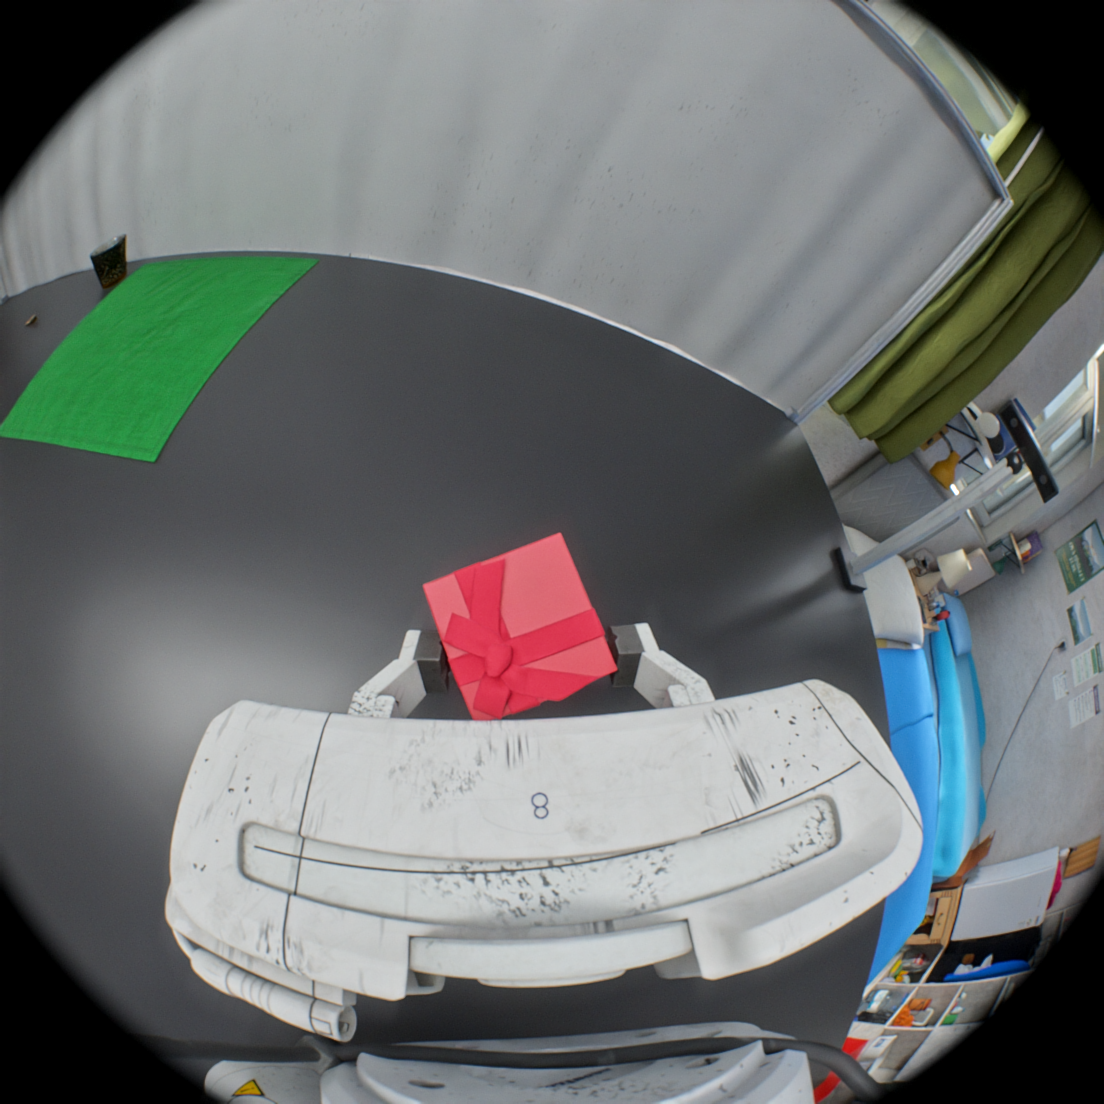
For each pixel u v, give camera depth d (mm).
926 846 701
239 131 163
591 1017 120
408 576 234
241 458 220
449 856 61
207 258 292
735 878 55
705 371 540
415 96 203
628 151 281
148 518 172
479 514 274
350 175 280
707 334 507
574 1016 119
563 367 396
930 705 1035
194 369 228
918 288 321
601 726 92
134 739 115
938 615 1408
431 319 361
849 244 319
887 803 55
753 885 51
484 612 128
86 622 122
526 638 128
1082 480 628
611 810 72
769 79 146
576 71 188
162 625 154
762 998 138
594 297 469
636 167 298
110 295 204
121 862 66
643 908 52
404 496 258
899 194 212
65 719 86
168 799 111
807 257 359
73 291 169
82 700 101
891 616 980
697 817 68
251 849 52
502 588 132
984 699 1412
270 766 71
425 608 230
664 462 381
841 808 62
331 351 293
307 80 140
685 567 325
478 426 312
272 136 194
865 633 409
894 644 1092
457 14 105
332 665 193
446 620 129
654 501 348
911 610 1055
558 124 253
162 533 174
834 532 483
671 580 312
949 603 1522
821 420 886
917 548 1460
